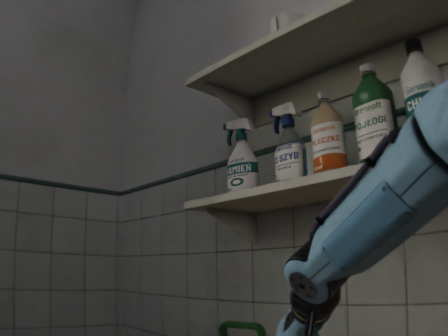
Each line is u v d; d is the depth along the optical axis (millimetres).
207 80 1091
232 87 1137
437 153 259
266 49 931
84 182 1658
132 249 1616
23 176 1470
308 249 466
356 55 949
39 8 1630
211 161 1337
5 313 1298
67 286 1500
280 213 1075
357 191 360
